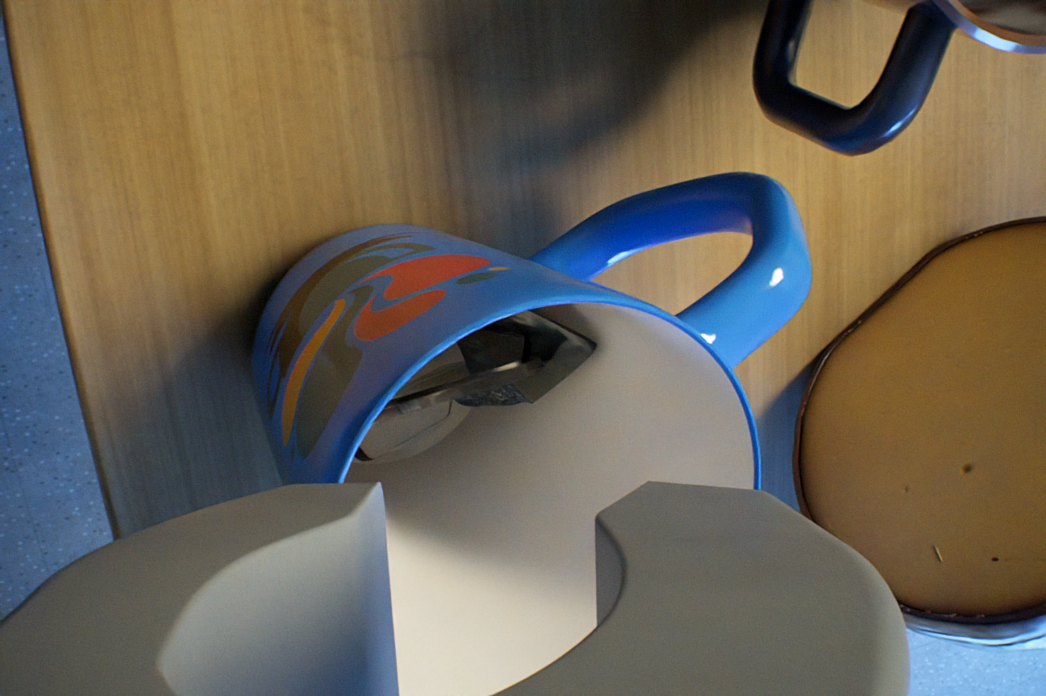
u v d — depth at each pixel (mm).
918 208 389
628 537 129
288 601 132
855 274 391
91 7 299
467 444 353
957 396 359
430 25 326
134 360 333
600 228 333
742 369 390
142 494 346
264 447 352
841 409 379
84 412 334
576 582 302
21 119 304
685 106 355
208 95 315
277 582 130
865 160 378
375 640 155
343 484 164
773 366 393
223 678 119
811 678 96
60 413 1365
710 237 371
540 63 338
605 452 315
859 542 348
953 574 326
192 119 316
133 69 307
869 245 389
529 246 355
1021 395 347
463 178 343
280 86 320
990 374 357
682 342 262
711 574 117
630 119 351
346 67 323
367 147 332
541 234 355
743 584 114
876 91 279
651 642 103
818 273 386
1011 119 389
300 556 133
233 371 342
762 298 278
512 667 282
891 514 348
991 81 382
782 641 102
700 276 375
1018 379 350
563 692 96
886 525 346
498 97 338
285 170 328
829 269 387
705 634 103
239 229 329
